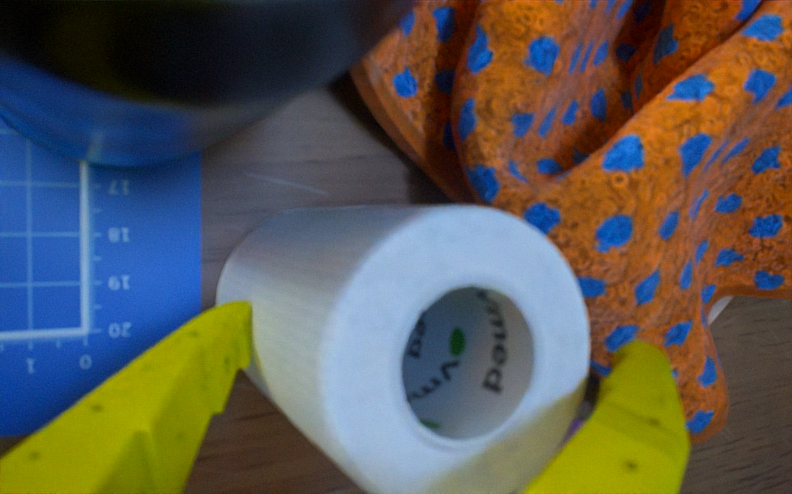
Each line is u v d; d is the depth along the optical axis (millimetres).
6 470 79
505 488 96
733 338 227
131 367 98
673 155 134
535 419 98
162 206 143
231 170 152
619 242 137
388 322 87
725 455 228
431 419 103
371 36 63
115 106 59
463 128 142
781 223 177
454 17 166
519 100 140
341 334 84
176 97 57
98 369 139
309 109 159
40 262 133
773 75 140
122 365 141
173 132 75
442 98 166
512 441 97
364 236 93
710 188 166
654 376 97
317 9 53
